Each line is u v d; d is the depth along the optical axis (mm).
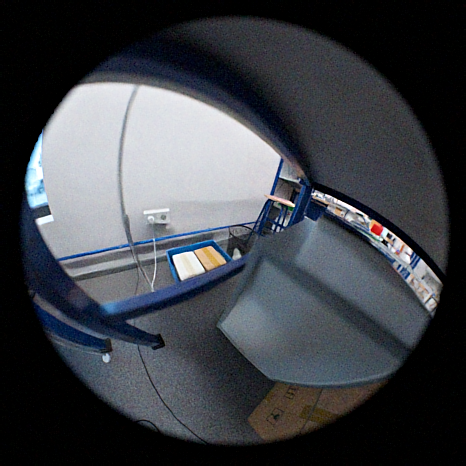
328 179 306
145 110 186
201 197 695
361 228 1428
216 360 254
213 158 590
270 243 148
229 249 1055
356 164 110
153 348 205
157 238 576
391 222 157
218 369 214
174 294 168
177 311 429
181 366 186
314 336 91
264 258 145
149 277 539
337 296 71
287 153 194
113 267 406
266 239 157
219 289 645
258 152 790
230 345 336
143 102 150
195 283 207
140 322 284
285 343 134
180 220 671
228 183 782
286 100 66
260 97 72
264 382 159
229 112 128
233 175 770
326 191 438
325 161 190
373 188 126
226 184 775
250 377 188
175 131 353
